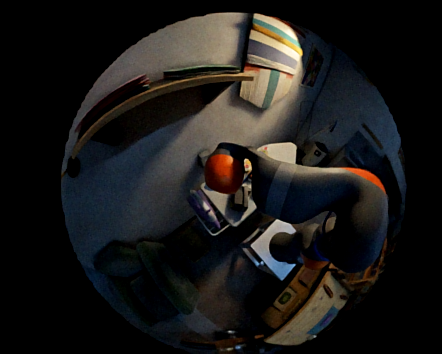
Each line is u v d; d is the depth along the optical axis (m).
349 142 1.388
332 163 1.663
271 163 0.224
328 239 0.198
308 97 1.183
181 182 0.756
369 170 1.228
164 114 0.364
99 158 0.244
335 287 0.499
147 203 0.628
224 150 0.308
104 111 0.115
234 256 1.268
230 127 0.708
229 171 0.281
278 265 0.687
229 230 1.432
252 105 0.678
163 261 0.800
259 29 0.176
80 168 0.167
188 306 0.535
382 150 0.804
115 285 0.403
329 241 0.184
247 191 0.655
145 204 0.619
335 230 0.166
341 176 0.159
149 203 0.643
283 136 1.652
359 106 0.845
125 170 0.383
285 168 0.204
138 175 0.458
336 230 0.161
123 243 0.636
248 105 0.654
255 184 0.225
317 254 0.287
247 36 0.231
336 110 1.275
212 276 1.114
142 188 0.526
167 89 0.177
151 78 0.218
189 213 1.222
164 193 0.698
